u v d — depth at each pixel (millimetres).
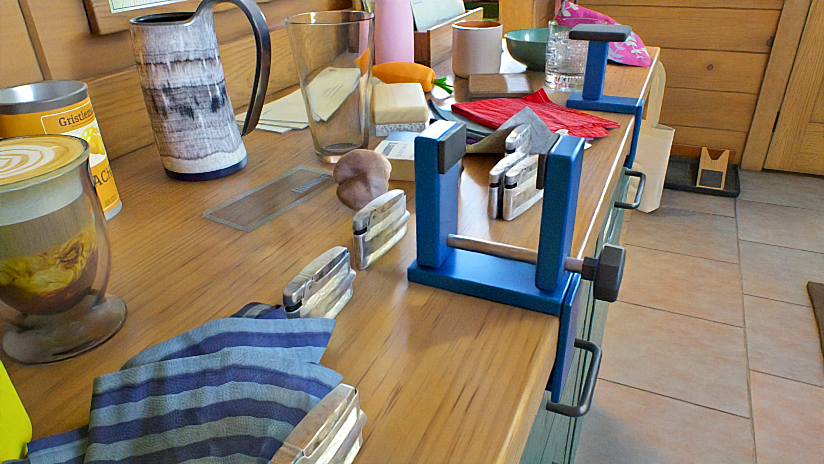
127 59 654
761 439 1384
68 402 314
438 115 680
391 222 441
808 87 2579
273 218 505
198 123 556
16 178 293
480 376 323
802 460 1328
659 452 1359
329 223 493
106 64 631
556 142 348
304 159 629
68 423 301
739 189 2556
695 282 1979
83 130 473
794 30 2493
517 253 385
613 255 354
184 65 532
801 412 1455
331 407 249
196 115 553
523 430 306
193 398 274
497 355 339
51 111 448
